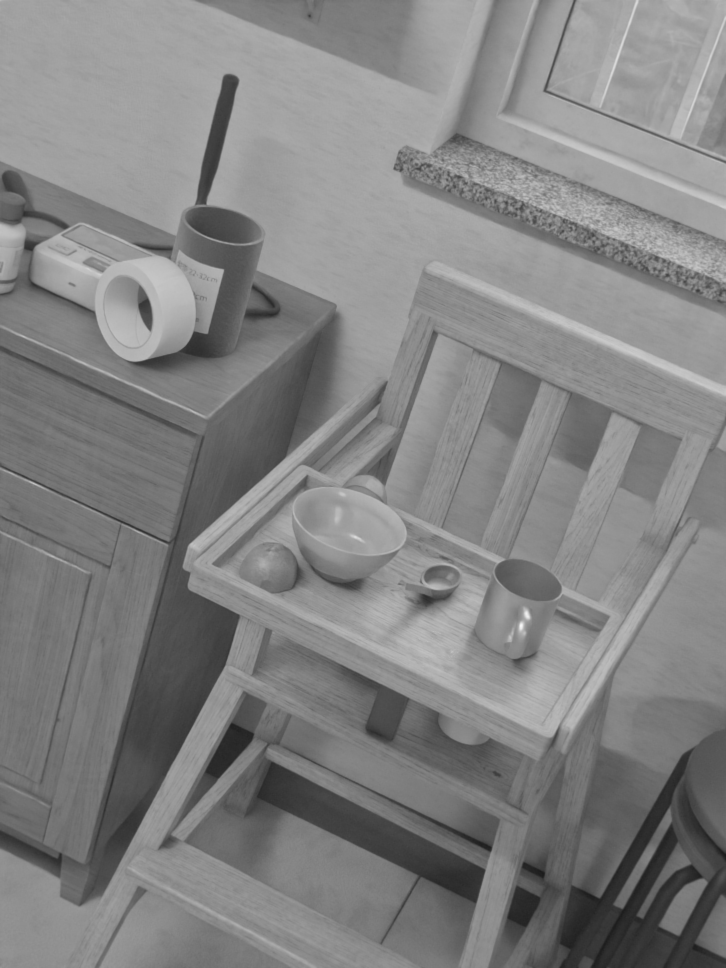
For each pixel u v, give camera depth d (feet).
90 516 7.154
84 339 6.984
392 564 6.449
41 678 7.565
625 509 7.737
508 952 8.538
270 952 6.878
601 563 7.873
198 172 7.821
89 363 6.849
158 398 6.791
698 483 7.578
